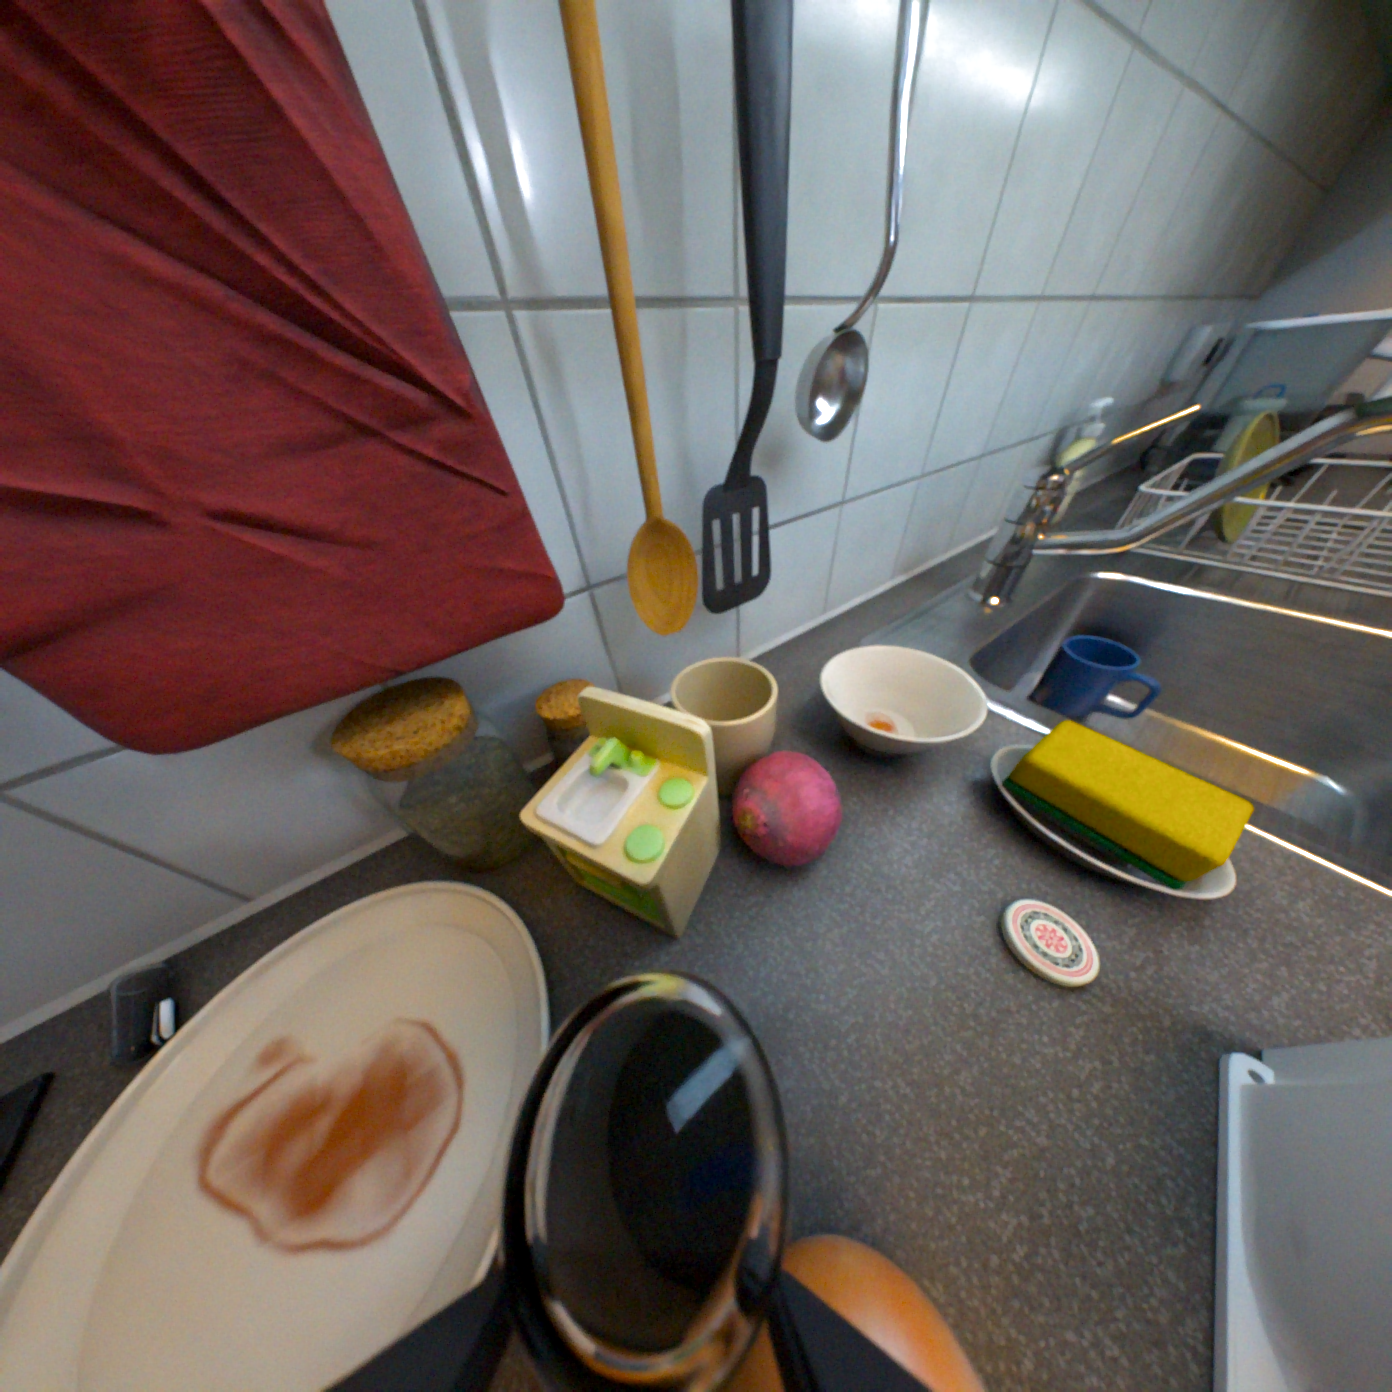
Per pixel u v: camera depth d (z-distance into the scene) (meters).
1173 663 0.502
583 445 0.232
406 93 0.140
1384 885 0.212
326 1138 0.170
